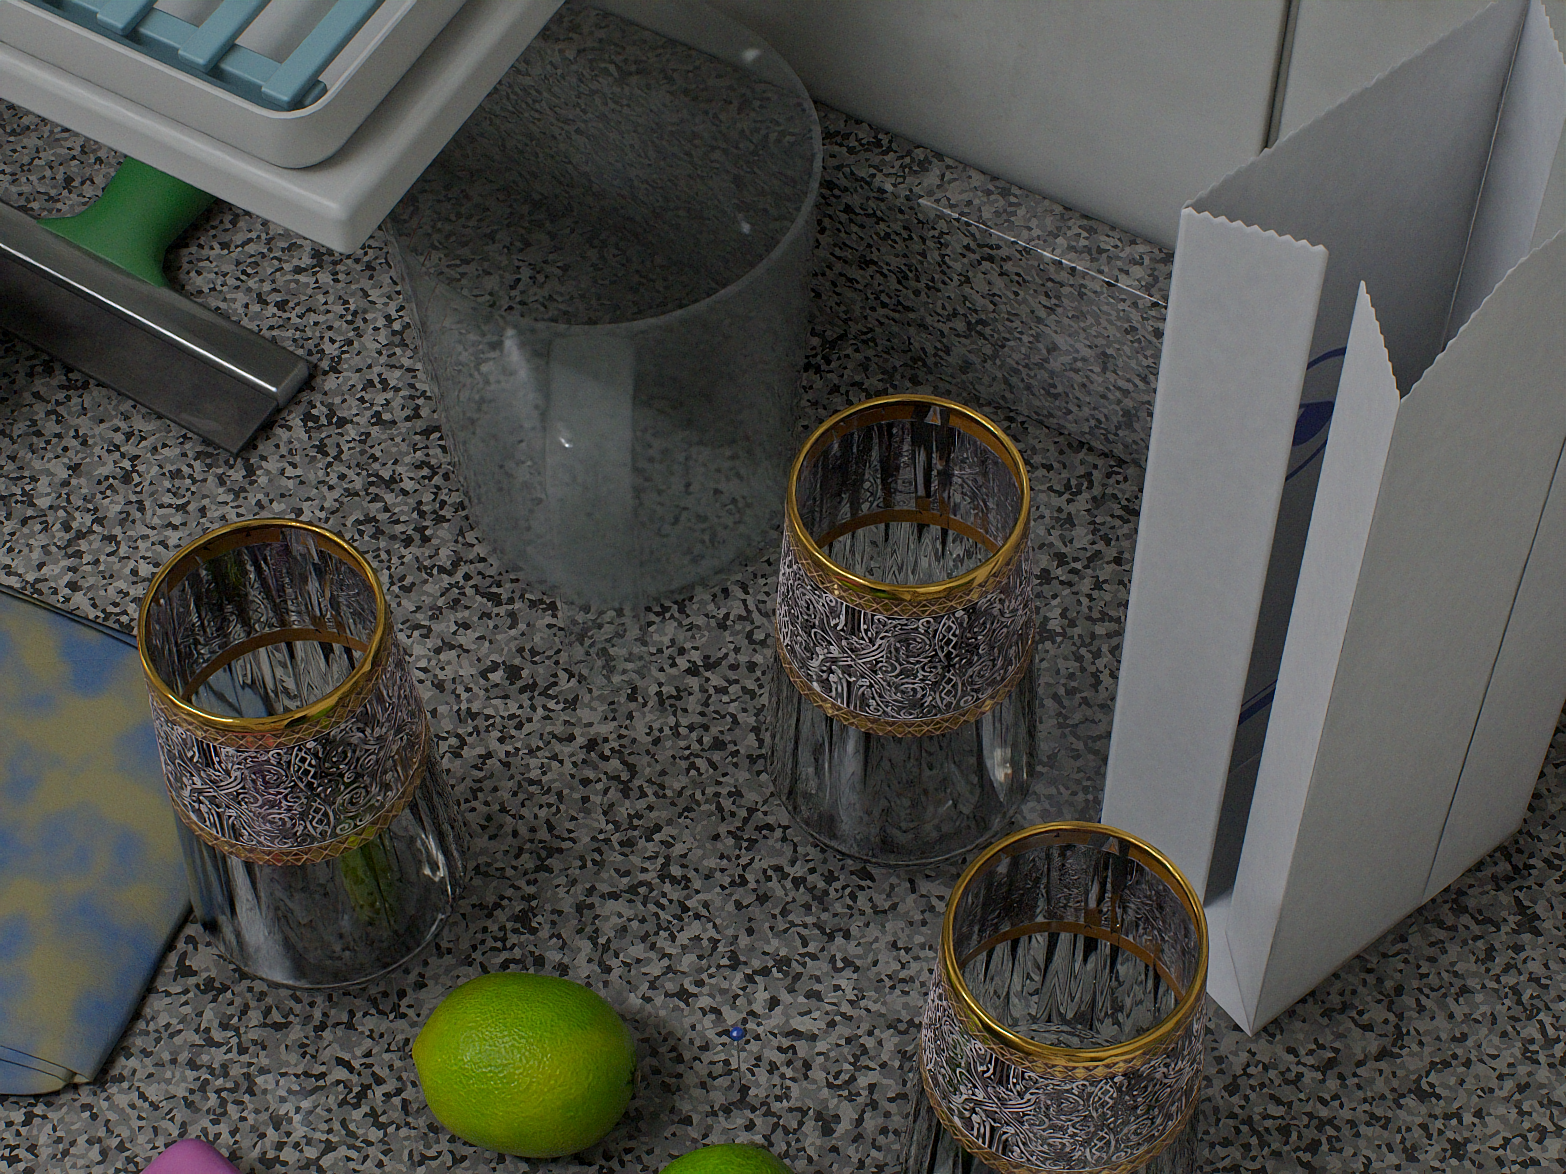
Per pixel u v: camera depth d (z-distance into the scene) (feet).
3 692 3.059
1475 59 2.321
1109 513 3.178
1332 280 2.420
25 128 3.481
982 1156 2.493
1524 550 2.448
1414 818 2.736
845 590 2.575
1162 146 2.930
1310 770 2.486
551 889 2.957
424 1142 2.821
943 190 3.069
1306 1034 2.864
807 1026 2.877
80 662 3.077
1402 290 2.516
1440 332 2.621
